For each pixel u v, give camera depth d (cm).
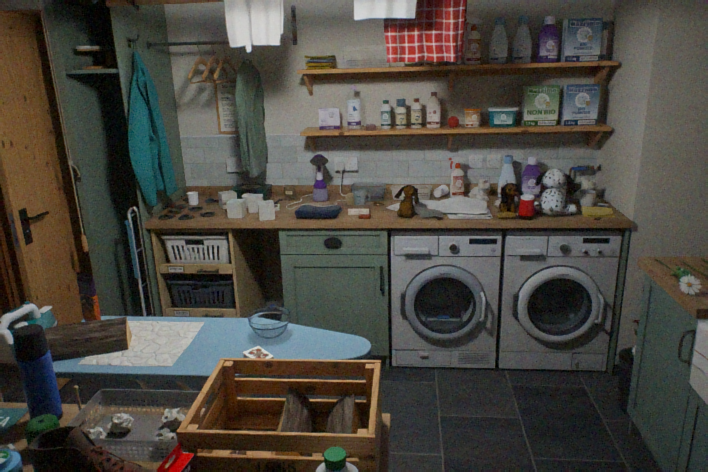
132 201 371.1
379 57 340.2
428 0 257.6
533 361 326.6
